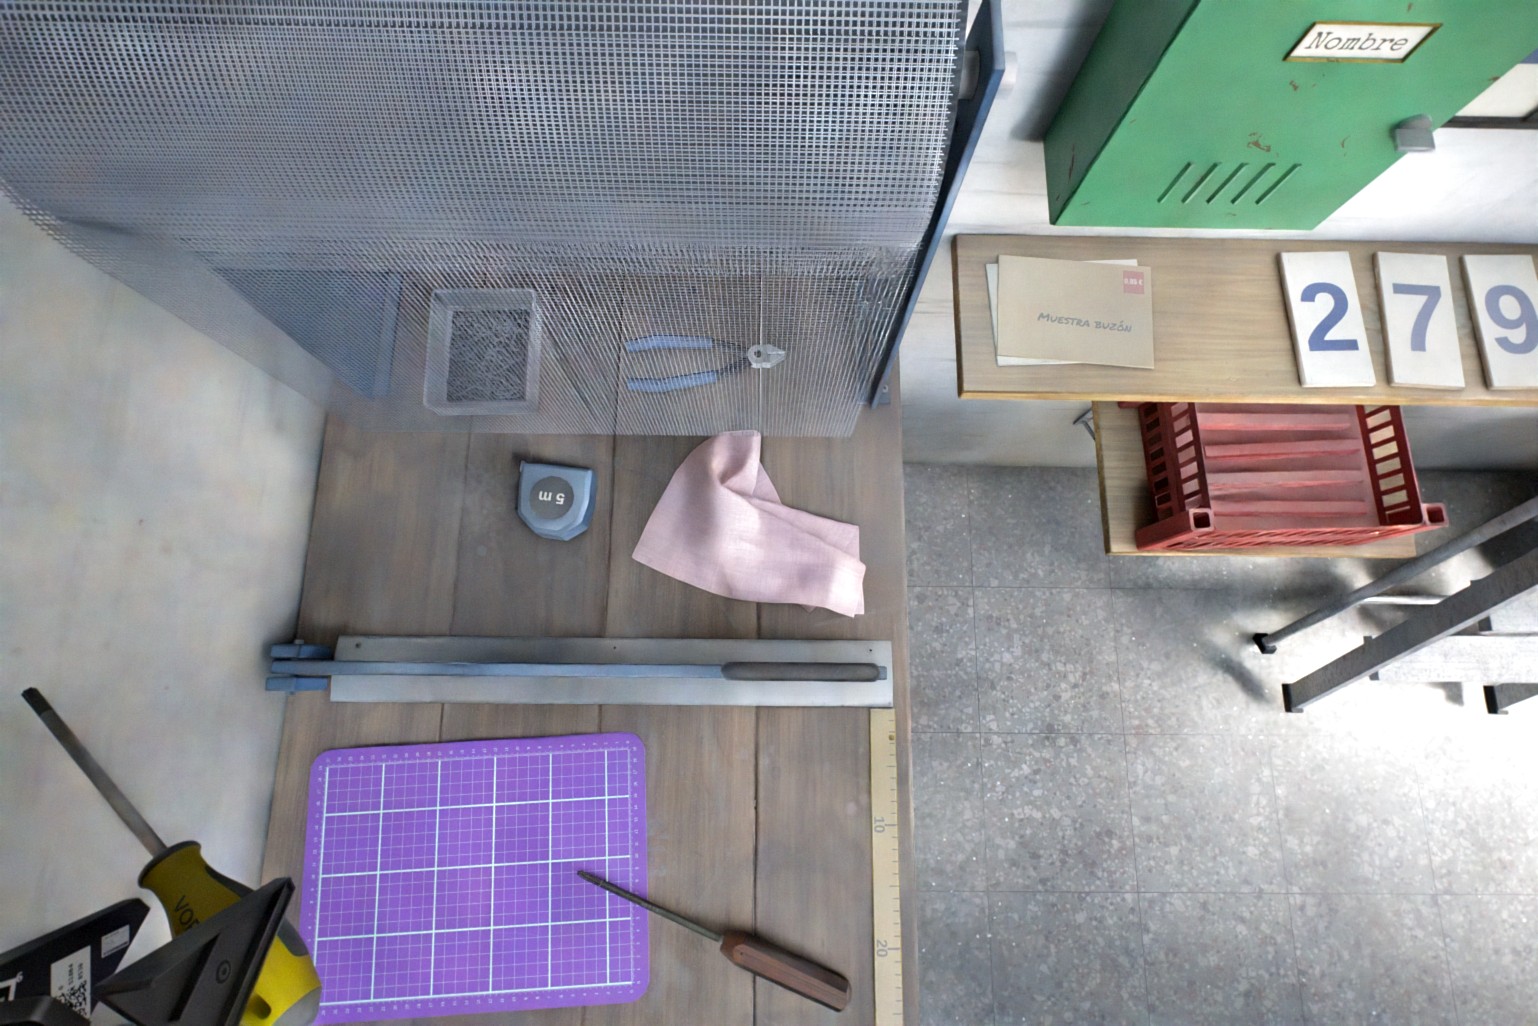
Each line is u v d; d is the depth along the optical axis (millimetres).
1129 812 1477
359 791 652
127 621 506
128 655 507
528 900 635
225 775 601
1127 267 771
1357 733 1516
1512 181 694
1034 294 762
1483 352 755
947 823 1467
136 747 515
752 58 310
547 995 620
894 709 675
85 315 472
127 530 505
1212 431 1042
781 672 588
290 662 633
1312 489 1027
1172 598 1569
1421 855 1468
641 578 699
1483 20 426
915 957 634
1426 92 479
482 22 304
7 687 426
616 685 674
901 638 690
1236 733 1512
